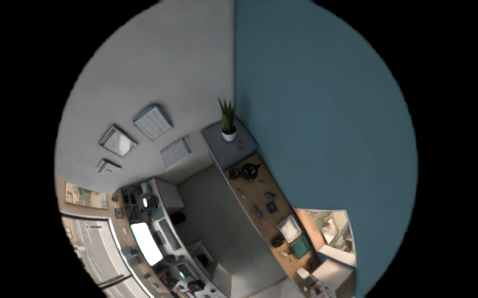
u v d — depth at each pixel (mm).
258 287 1357
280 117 598
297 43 190
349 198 347
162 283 582
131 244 703
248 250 1668
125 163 759
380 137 124
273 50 304
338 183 403
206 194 1980
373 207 194
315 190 607
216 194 1984
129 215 908
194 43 332
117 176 772
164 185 1507
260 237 1747
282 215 1047
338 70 151
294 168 735
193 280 822
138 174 1032
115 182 797
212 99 851
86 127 194
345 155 315
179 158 992
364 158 223
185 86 600
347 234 848
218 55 488
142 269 603
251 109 835
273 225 1017
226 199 1959
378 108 89
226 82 750
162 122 721
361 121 183
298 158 643
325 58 158
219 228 1797
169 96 592
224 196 1975
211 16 174
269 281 1405
